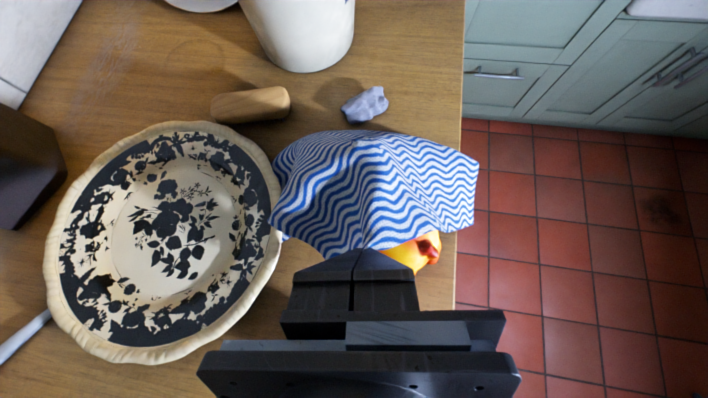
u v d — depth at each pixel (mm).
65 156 361
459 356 83
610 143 1261
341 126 347
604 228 1147
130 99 383
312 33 314
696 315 1030
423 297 279
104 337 269
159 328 271
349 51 383
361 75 369
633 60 879
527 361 1021
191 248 304
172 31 418
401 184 233
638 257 1104
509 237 1162
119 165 330
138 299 290
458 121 338
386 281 111
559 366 1009
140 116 373
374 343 89
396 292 107
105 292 288
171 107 374
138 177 332
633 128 1238
